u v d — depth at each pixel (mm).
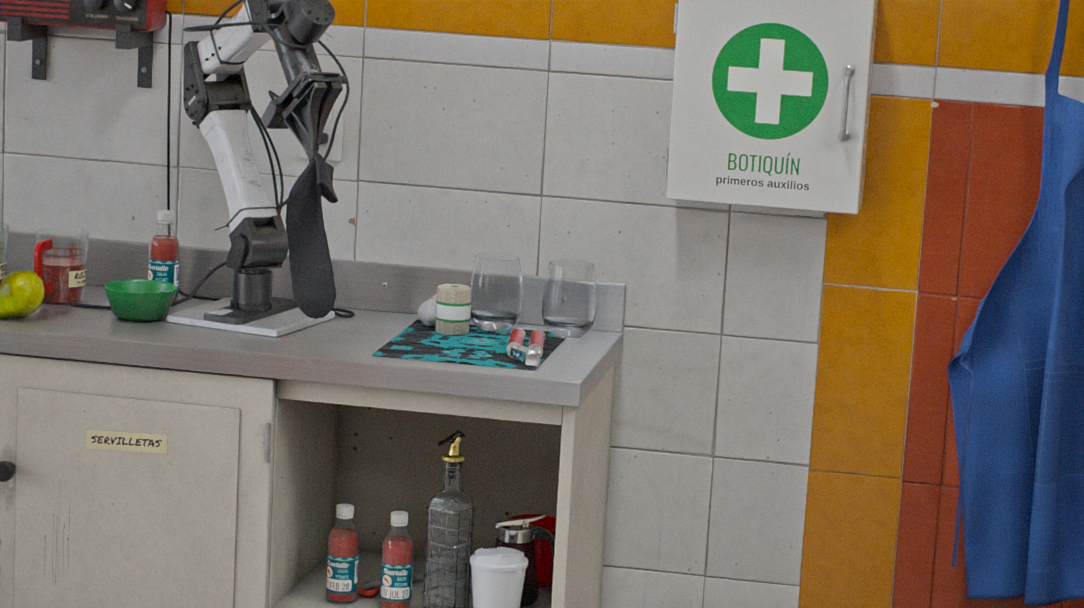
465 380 3815
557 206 4176
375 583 4114
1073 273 3979
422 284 4222
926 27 4021
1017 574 4098
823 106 3947
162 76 4259
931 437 4129
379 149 4213
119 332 3956
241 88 4149
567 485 3845
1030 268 4025
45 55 4283
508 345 3918
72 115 4299
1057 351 3938
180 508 3939
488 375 3808
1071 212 3949
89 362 3930
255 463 3908
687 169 4001
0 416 3970
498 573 3922
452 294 4052
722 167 3991
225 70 4123
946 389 4112
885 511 4163
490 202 4195
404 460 4290
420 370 3825
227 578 3945
